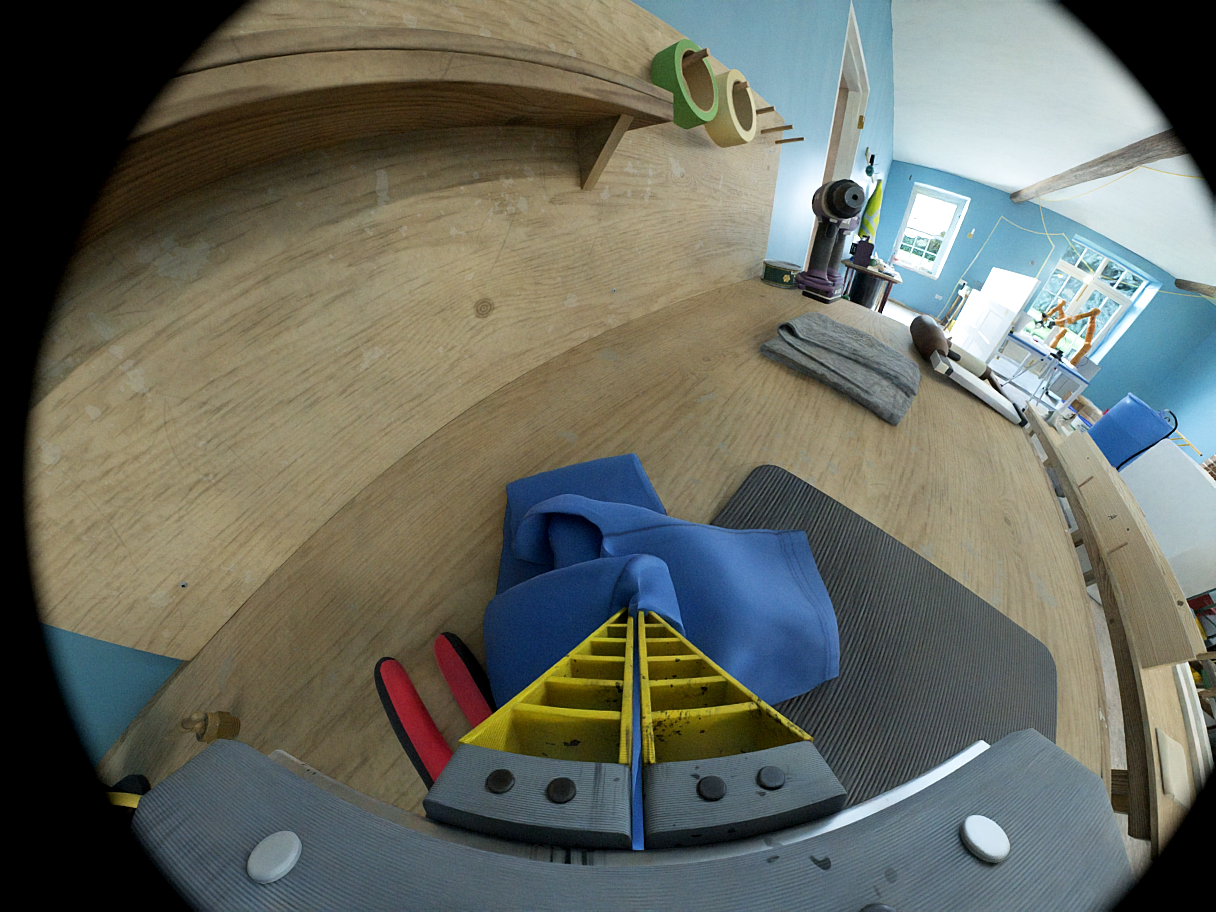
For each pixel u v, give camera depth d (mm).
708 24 175
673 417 261
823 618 133
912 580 149
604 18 98
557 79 91
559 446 241
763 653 119
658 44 141
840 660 125
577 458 231
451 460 236
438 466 231
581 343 373
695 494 207
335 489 188
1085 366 1680
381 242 131
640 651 76
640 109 141
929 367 374
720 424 255
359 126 63
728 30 195
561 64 85
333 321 133
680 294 476
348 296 134
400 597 152
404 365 202
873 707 105
